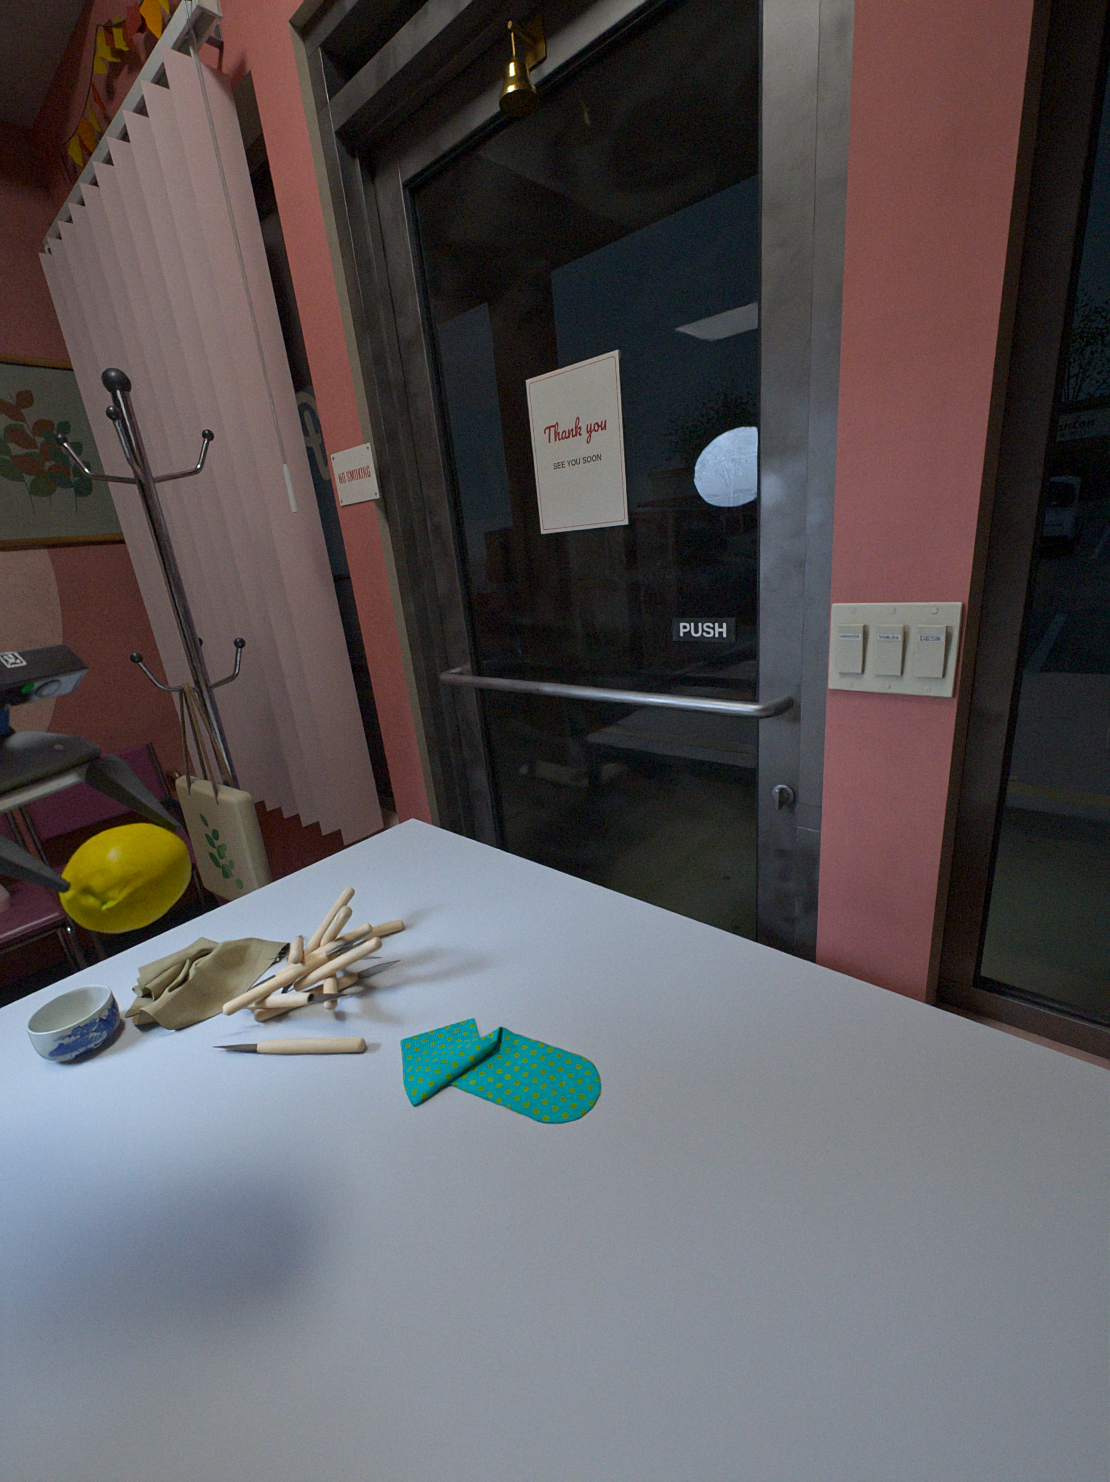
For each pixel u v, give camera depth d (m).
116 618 2.262
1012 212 0.614
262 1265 0.511
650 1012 0.736
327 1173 0.582
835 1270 0.468
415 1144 0.602
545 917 0.942
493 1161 0.577
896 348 0.697
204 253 1.359
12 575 2.034
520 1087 0.650
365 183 1.215
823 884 0.954
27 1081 0.729
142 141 1.345
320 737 1.600
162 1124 0.653
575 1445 0.391
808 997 0.733
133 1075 0.722
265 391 1.384
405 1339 0.453
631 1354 0.432
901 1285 0.454
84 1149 0.633
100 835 0.439
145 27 1.365
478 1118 0.622
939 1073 0.619
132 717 2.342
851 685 0.832
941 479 0.707
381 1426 0.409
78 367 1.936
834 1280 0.462
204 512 1.638
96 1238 0.546
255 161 1.449
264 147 1.415
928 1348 0.419
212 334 1.393
